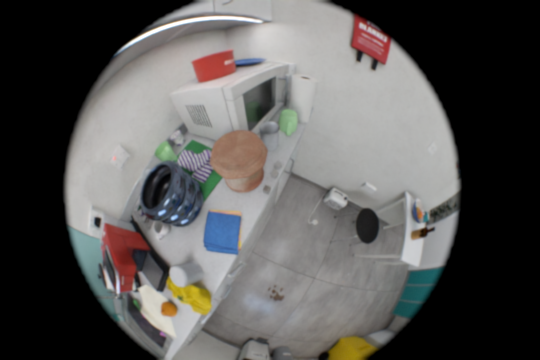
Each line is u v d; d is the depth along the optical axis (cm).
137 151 34.0
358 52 14.9
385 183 69.0
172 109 41.3
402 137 33.5
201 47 26.5
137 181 38.2
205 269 30.4
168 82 29.2
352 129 57.5
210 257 32.1
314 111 63.2
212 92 25.2
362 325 45.3
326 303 81.0
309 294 89.2
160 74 22.4
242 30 24.4
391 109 28.1
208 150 45.1
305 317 76.0
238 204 38.7
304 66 39.3
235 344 56.2
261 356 33.0
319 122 68.4
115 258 10.3
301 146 96.9
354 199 113.8
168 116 41.6
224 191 40.7
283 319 77.5
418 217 36.2
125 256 14.6
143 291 22.1
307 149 96.2
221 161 27.6
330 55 26.2
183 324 18.8
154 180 29.5
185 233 35.1
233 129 37.2
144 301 19.3
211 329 67.7
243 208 38.1
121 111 16.5
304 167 118.8
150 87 22.9
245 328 72.4
